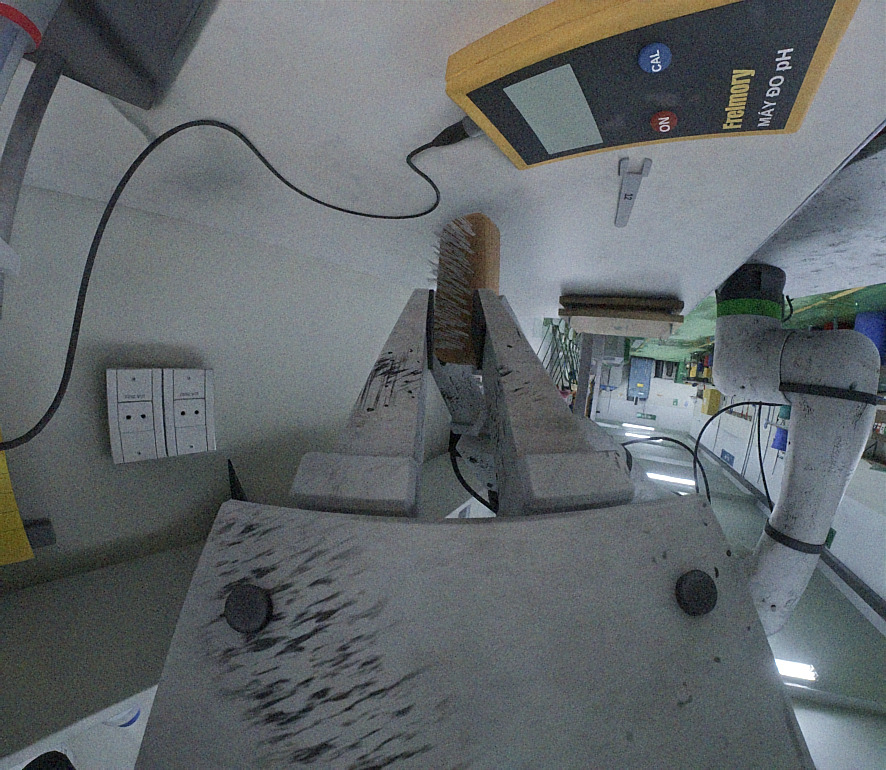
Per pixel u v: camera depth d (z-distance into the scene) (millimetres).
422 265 511
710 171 139
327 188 253
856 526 1265
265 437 458
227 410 396
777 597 227
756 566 277
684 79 65
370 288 620
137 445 257
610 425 10173
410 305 113
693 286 373
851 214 139
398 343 92
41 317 167
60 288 180
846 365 193
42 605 130
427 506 602
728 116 71
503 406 75
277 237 382
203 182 211
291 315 472
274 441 473
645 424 11115
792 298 397
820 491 214
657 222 234
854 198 121
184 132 137
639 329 590
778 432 2732
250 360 421
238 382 407
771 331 329
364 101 139
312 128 162
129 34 50
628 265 364
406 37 92
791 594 214
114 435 232
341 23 81
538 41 71
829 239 192
